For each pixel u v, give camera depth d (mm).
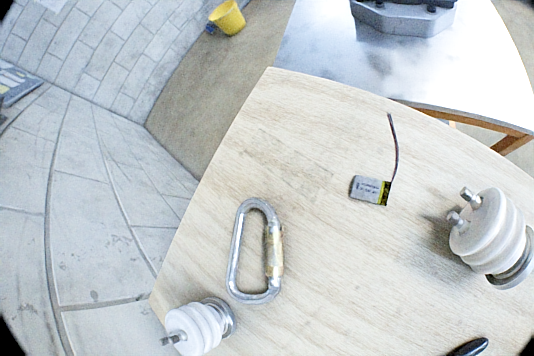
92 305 174
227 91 1335
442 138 132
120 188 543
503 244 57
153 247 409
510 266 55
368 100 171
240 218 188
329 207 165
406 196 138
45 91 694
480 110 183
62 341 89
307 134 191
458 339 78
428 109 239
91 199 386
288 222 177
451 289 99
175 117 1564
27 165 254
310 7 376
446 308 96
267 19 1397
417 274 118
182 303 208
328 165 174
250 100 235
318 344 133
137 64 1499
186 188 974
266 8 1462
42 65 744
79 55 997
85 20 873
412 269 121
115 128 1120
